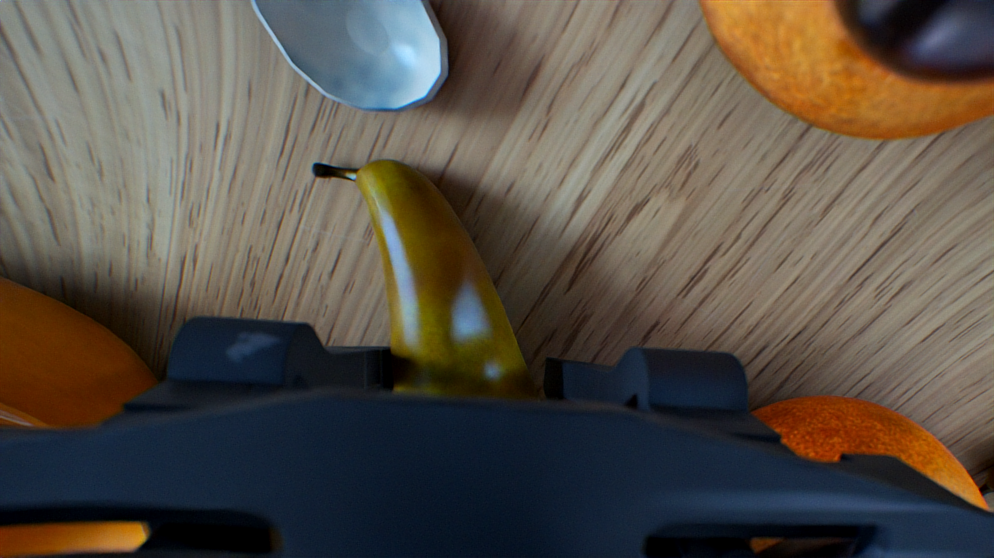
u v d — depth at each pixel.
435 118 0.133
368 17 0.118
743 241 0.146
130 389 0.159
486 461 0.052
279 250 0.159
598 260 0.153
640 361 0.097
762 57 0.076
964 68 0.062
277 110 0.133
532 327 0.169
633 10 0.115
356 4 0.117
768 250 0.147
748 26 0.073
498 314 0.141
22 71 0.139
